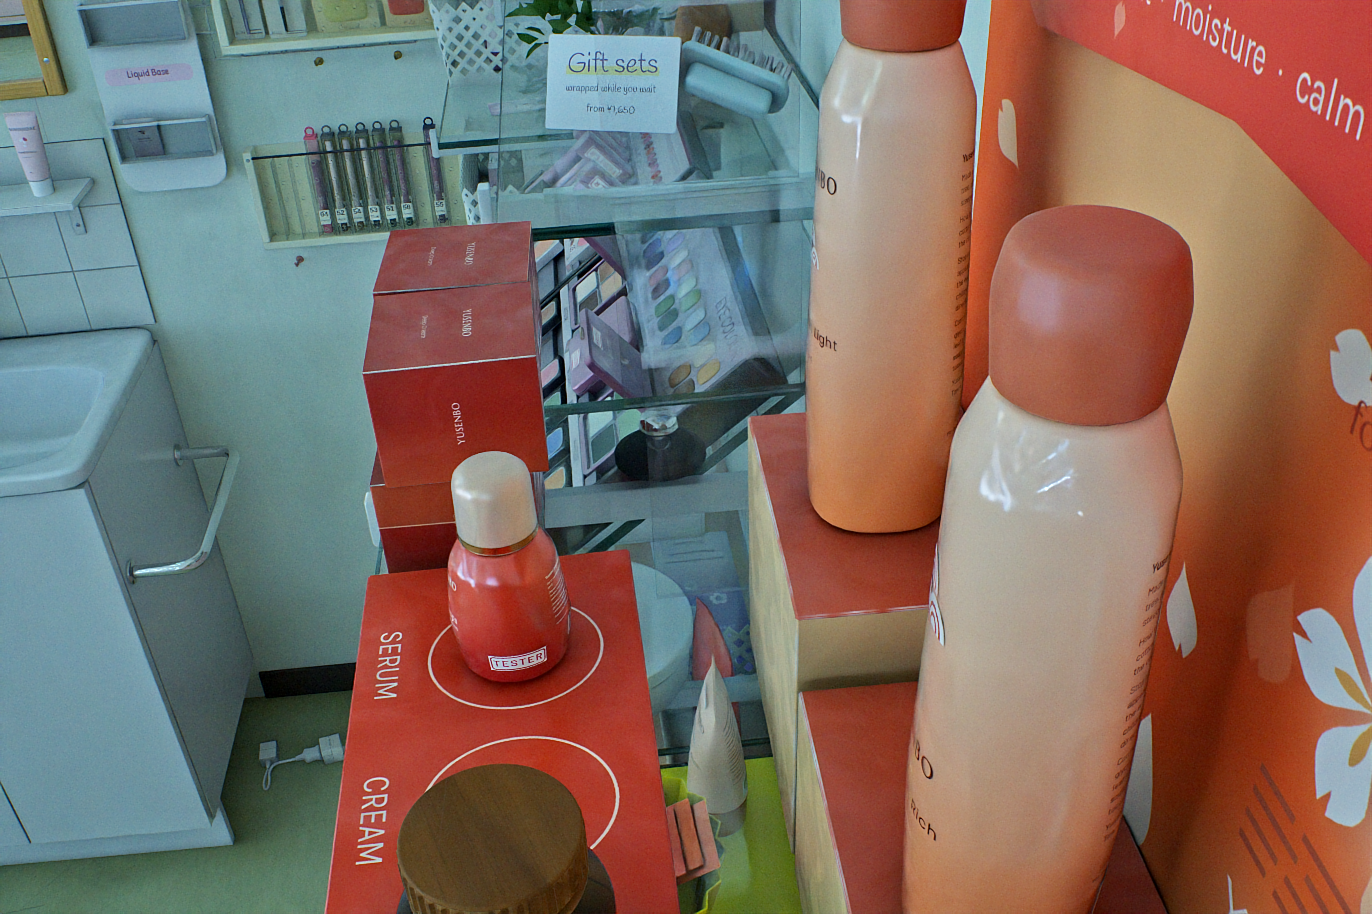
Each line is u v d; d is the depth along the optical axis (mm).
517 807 337
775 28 971
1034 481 226
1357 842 229
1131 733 261
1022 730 254
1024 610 238
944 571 253
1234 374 265
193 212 1844
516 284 573
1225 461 272
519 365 518
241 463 2092
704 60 781
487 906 311
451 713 480
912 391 380
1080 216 224
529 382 523
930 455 396
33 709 1812
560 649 493
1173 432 232
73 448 1638
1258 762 266
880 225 352
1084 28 319
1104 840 275
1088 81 330
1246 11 238
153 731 1860
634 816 436
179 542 1968
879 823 346
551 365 932
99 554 1674
